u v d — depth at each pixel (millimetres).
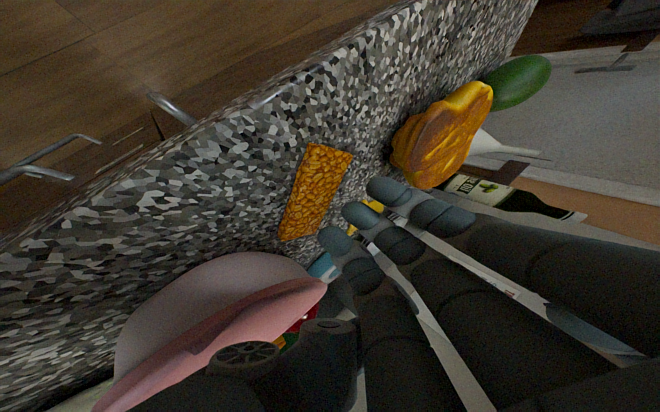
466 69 183
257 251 158
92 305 94
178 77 571
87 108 500
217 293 99
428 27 115
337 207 202
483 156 595
